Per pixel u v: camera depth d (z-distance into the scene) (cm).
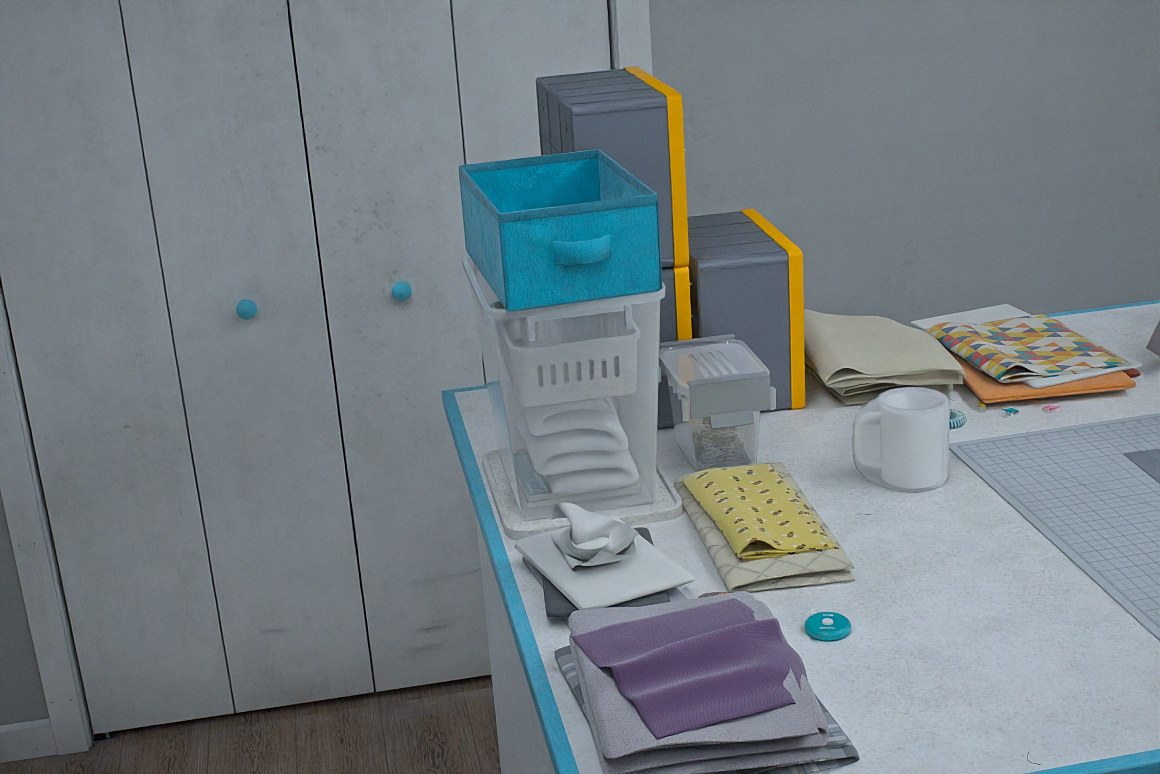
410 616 334.7
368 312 310.6
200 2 285.2
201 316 304.7
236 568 323.7
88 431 308.2
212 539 320.6
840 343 247.5
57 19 281.6
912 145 318.7
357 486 322.5
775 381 240.1
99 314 300.9
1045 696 163.8
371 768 316.3
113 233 296.2
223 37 288.0
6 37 281.0
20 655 320.0
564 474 207.2
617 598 183.1
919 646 174.9
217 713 334.0
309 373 312.6
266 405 313.2
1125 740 155.4
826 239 322.1
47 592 314.9
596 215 193.0
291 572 326.2
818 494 213.6
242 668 331.5
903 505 208.6
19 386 303.1
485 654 341.1
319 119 296.3
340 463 320.2
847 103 313.2
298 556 325.3
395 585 331.6
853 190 319.6
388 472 322.8
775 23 305.0
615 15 298.5
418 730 328.2
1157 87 324.4
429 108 299.4
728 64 306.1
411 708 336.4
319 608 330.2
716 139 310.7
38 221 292.9
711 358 224.8
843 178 318.3
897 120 316.3
